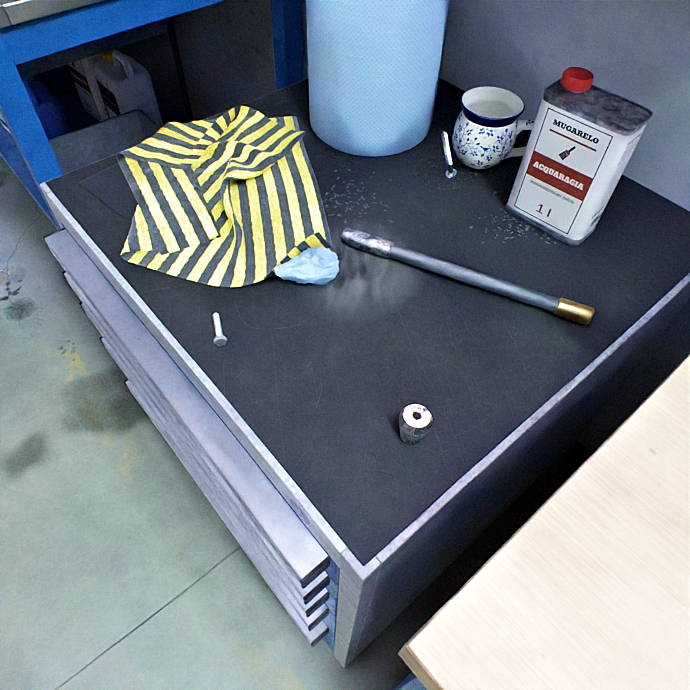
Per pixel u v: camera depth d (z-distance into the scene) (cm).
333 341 61.4
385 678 104.9
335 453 52.8
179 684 103.8
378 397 56.8
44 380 146.3
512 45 85.5
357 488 50.6
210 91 175.4
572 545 35.1
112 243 70.9
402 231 73.1
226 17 145.4
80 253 78.3
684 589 33.5
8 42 86.2
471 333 62.3
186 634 109.3
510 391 57.5
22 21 84.8
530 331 62.6
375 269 68.6
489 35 87.7
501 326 63.0
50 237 80.3
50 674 104.4
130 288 66.6
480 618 32.5
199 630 109.8
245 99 160.4
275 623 110.7
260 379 58.0
